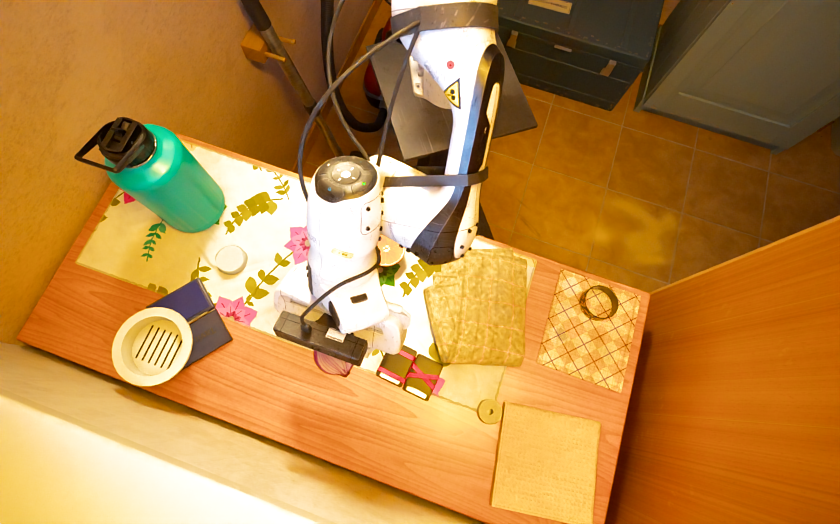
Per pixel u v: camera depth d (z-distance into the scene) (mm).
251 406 808
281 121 1616
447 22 436
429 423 806
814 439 509
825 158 2009
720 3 1527
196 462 554
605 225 1895
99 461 432
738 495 585
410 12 445
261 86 1403
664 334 896
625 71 1823
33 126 747
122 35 854
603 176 1961
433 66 466
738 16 1492
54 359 852
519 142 2001
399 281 879
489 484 779
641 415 877
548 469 779
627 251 1863
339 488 686
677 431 752
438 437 799
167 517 419
